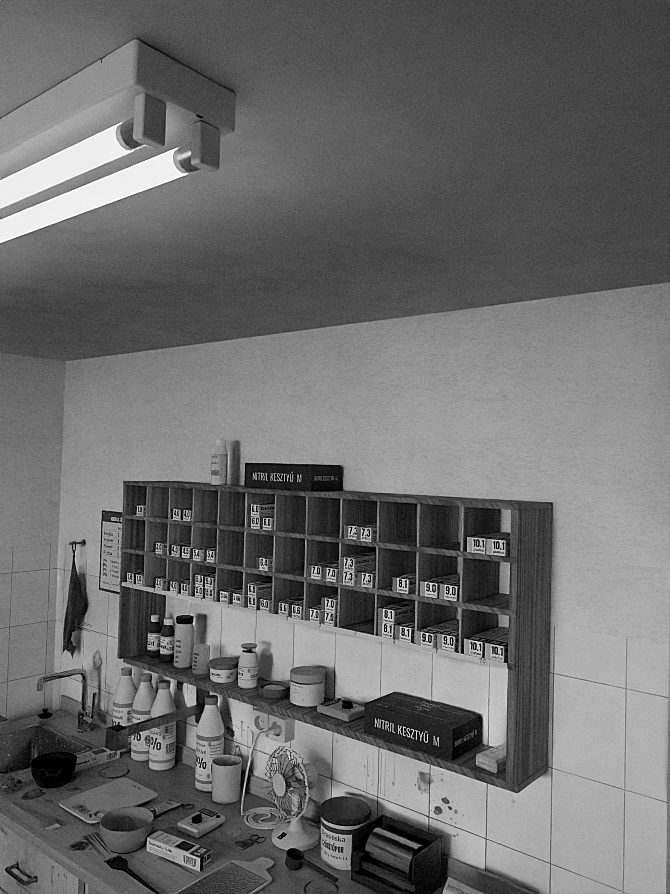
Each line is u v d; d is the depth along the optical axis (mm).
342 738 1902
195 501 2066
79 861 1710
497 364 1662
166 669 2157
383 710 1656
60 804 1952
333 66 689
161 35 647
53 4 607
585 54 658
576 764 1509
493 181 954
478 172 927
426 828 1730
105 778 2158
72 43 663
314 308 1761
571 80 703
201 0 596
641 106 749
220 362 2270
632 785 1436
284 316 1866
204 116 711
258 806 2008
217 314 1864
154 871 1677
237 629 2171
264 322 1953
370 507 1803
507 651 1450
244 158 903
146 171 771
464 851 1664
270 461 2113
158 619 2289
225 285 1556
